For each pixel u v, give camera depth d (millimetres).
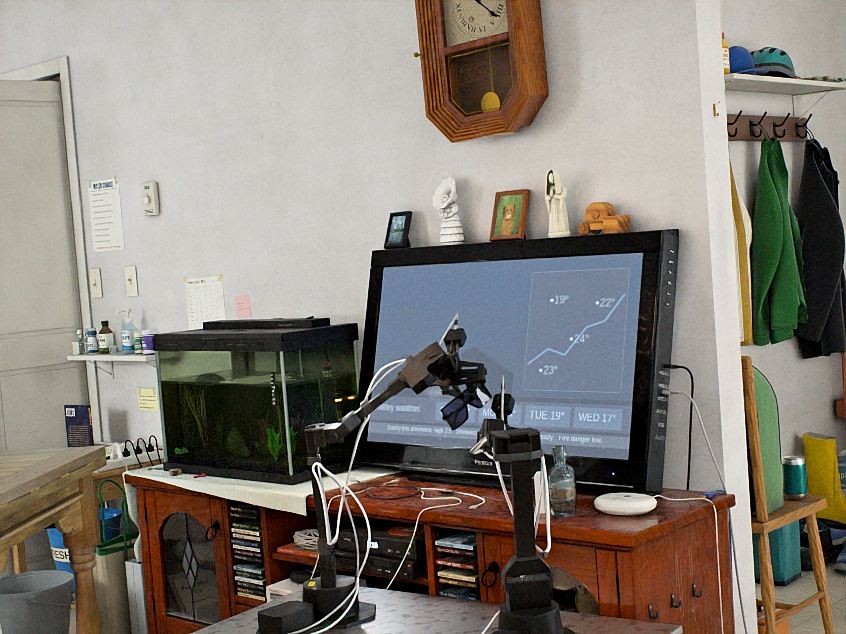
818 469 5109
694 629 3007
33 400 4989
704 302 3222
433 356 2939
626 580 2830
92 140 4971
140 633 4218
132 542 4437
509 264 3501
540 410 3354
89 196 5019
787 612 3513
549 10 3457
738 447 3284
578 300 3325
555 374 3339
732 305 3272
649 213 3306
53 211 5053
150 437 4637
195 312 4632
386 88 3891
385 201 3939
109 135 4891
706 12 3198
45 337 5024
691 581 3001
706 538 3054
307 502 3489
